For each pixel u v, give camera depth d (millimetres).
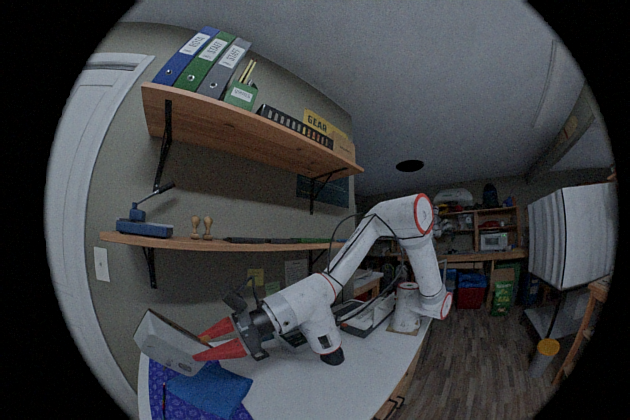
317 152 619
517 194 1851
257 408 176
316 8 377
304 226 860
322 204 975
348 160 718
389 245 3796
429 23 359
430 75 753
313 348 294
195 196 471
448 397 475
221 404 135
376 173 2788
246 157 626
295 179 839
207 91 279
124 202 245
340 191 1113
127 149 235
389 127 1482
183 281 398
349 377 340
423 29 415
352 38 582
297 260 803
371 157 2195
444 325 1631
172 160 395
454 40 401
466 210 2373
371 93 1051
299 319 259
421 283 484
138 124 252
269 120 427
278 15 393
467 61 507
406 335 552
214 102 294
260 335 208
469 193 2416
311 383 311
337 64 794
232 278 550
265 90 702
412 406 524
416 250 445
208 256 491
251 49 591
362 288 1560
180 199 425
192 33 280
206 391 157
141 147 284
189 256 434
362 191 3996
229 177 580
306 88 940
